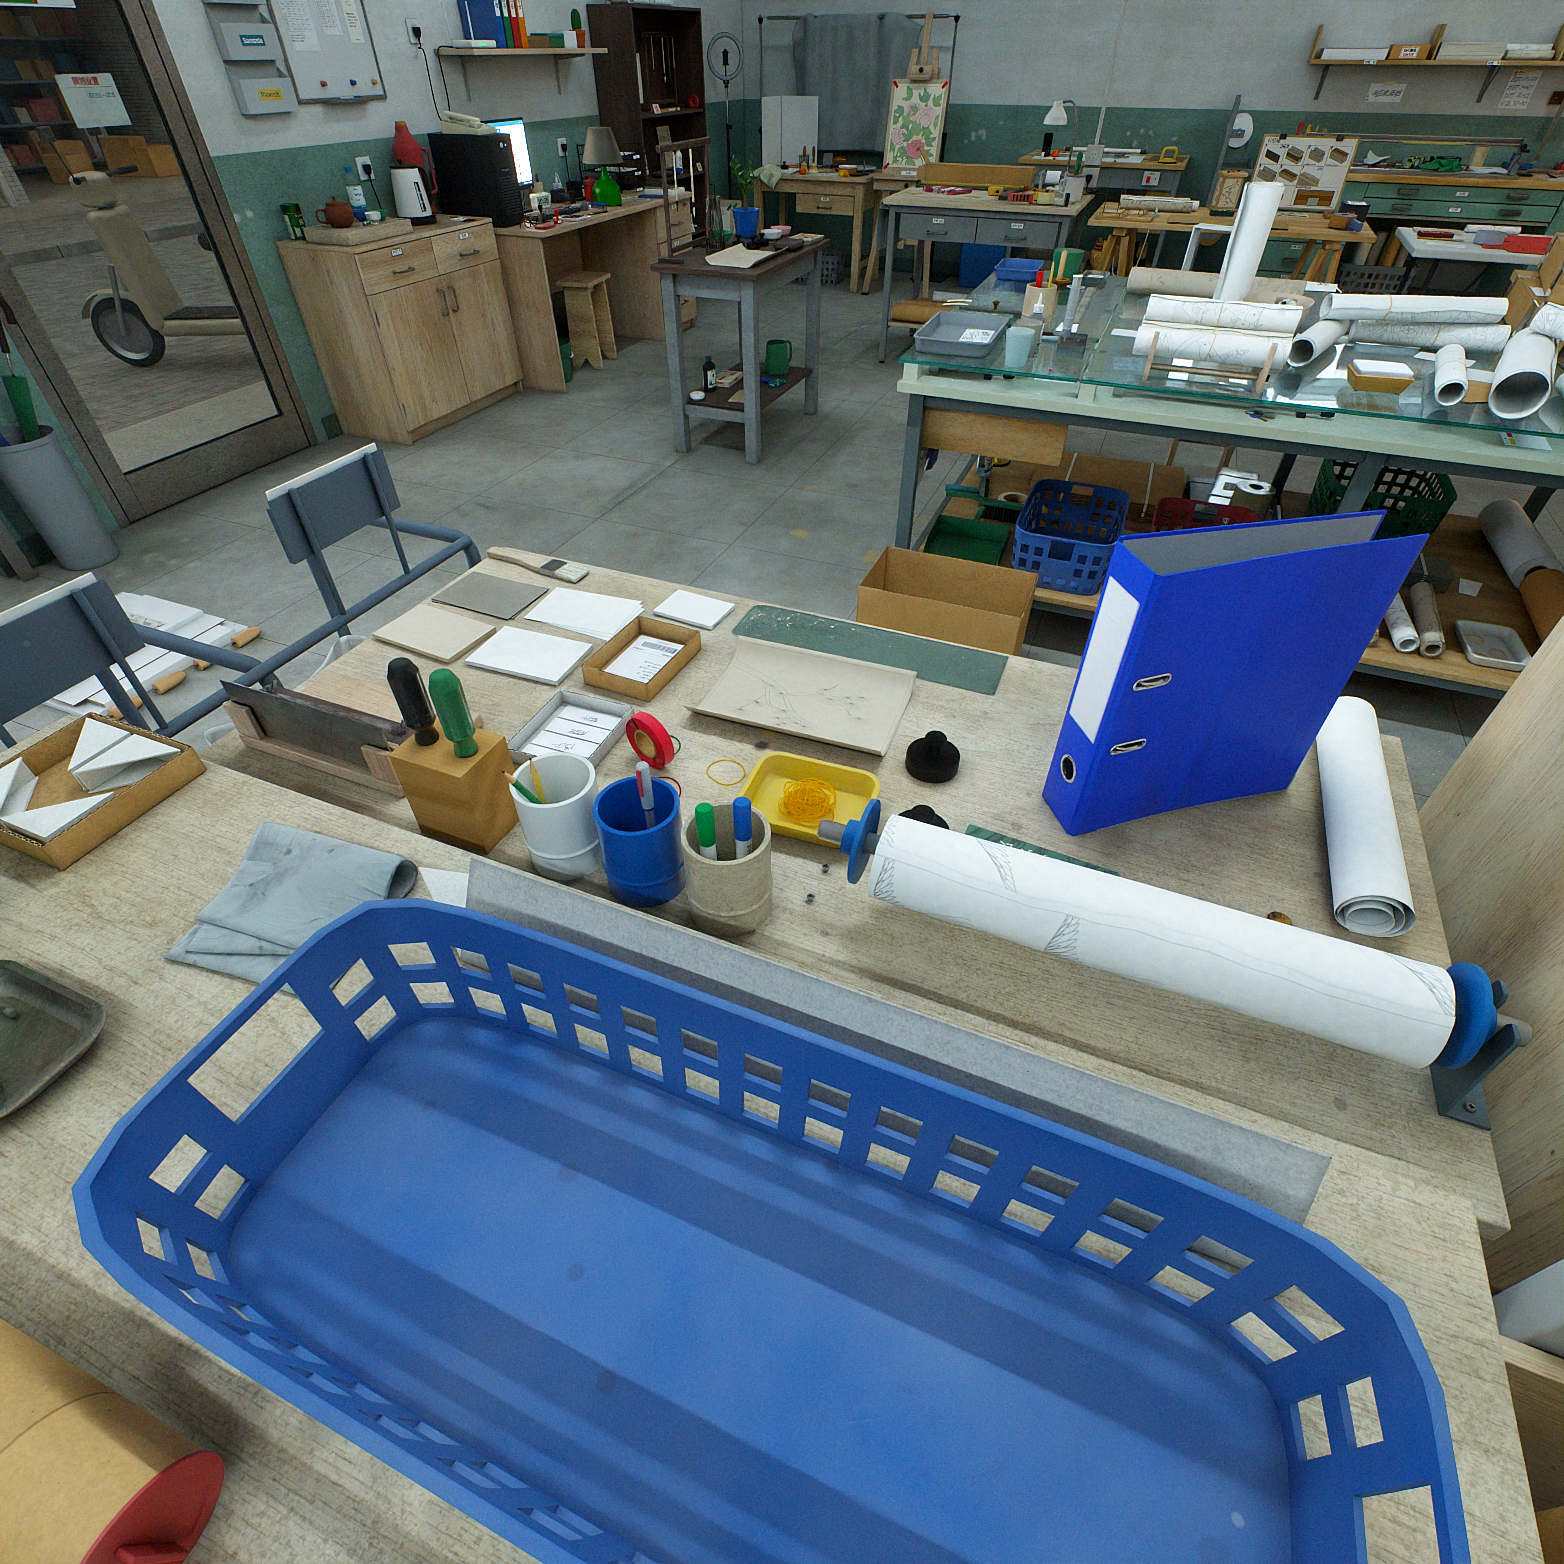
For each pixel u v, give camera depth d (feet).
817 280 12.585
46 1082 1.802
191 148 10.246
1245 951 2.153
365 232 11.323
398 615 9.032
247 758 3.274
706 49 19.548
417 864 2.322
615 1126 1.750
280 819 2.456
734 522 10.796
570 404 14.326
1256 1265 1.346
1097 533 8.928
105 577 9.670
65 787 2.545
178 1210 1.487
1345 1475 1.215
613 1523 1.281
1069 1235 1.522
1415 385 6.501
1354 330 7.426
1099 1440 1.357
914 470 7.746
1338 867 2.693
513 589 4.265
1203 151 18.809
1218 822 3.008
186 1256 1.447
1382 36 16.701
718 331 17.976
